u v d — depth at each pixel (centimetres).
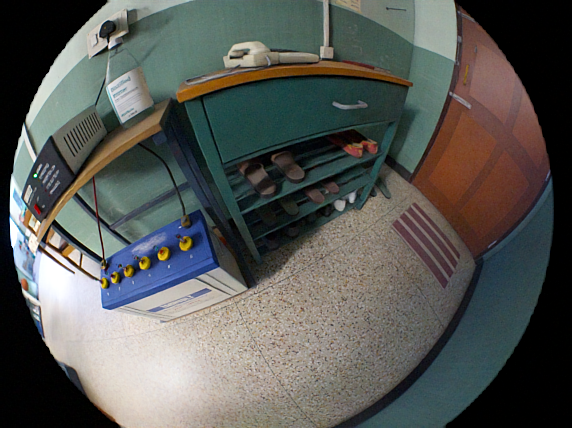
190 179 40.2
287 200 74.5
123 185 46.6
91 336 39.1
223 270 44.7
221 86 21.6
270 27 32.5
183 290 42.3
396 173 128.4
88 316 49.7
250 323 68.7
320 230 98.9
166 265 37.1
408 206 105.7
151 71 27.1
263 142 35.6
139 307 37.1
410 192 114.1
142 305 37.2
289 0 23.9
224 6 20.3
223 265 47.3
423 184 106.7
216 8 20.0
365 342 57.9
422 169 102.4
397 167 125.3
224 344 61.3
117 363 35.7
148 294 33.7
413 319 59.3
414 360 43.4
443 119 65.6
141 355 47.7
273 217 69.5
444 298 60.7
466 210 72.1
